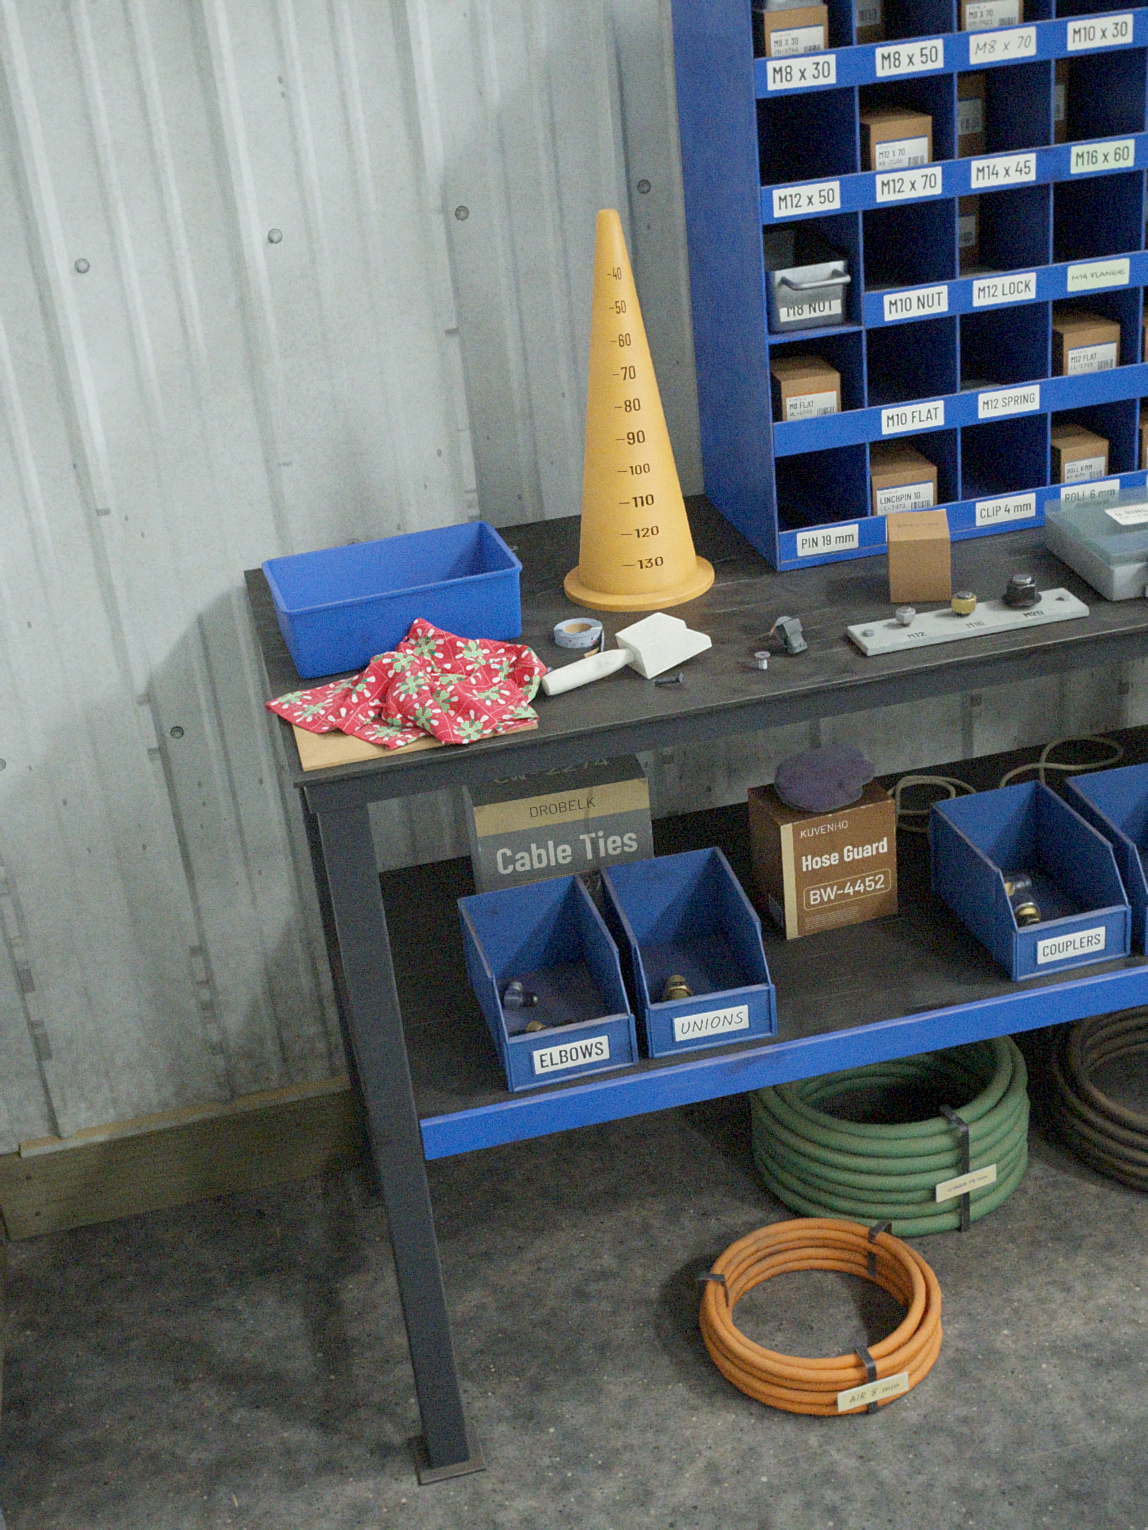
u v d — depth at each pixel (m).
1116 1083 2.965
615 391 2.212
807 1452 2.383
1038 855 2.547
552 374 2.543
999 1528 2.255
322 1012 2.859
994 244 2.391
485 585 2.192
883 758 2.890
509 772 2.026
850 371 2.303
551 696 2.087
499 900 2.396
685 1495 2.342
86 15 2.249
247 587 2.464
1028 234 2.294
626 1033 2.242
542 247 2.473
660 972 2.420
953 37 2.120
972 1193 2.694
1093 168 2.215
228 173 2.340
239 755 2.666
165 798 2.648
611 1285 2.677
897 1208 2.678
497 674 2.075
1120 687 2.909
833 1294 2.620
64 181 2.318
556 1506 2.345
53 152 2.302
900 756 2.896
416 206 2.418
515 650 2.100
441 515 2.589
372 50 2.332
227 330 2.430
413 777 2.005
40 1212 2.867
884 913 2.492
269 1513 2.378
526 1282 2.698
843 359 2.320
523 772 2.030
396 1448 2.451
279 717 2.105
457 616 2.200
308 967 2.820
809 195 2.156
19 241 2.334
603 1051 2.244
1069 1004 2.321
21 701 2.564
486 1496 2.369
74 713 2.587
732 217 2.249
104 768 2.631
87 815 2.654
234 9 2.281
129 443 2.461
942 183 2.184
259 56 2.308
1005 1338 2.519
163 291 2.394
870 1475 2.342
